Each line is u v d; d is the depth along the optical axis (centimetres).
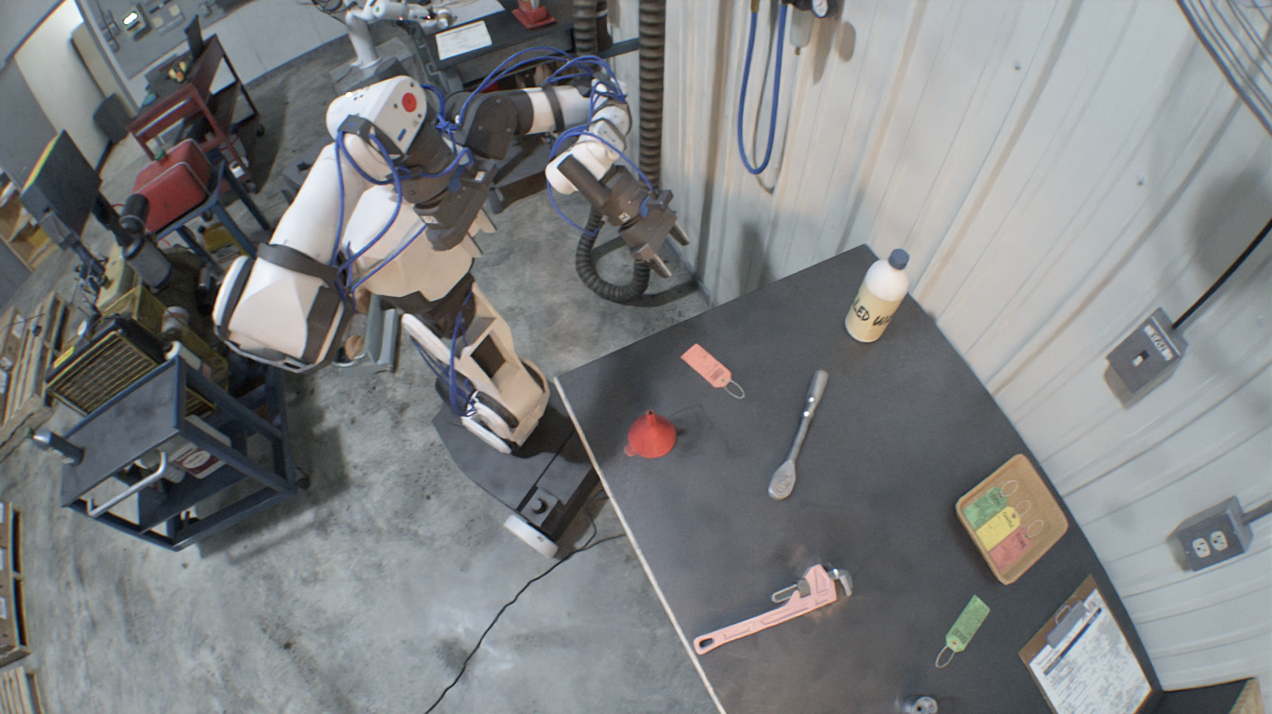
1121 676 63.8
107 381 120.4
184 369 128.8
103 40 235.3
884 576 78.9
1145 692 60.9
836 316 103.5
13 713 97.9
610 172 85.5
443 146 59.4
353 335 210.8
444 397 174.8
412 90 51.3
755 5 100.1
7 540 153.4
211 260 230.6
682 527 84.7
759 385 96.6
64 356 104.8
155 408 121.3
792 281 108.0
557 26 189.4
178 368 125.6
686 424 93.5
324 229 46.6
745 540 83.2
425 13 182.1
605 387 97.5
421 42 293.0
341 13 185.5
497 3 206.4
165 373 127.3
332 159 47.5
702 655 74.7
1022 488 83.7
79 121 311.0
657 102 133.1
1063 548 77.8
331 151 47.4
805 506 85.4
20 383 195.4
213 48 240.5
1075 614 70.5
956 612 74.8
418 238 76.8
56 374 103.5
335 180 47.5
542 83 93.1
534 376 137.7
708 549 82.8
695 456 90.5
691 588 79.8
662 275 97.7
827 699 70.1
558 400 189.2
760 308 104.9
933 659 71.5
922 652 72.3
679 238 99.7
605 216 89.7
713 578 80.5
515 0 207.2
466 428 184.9
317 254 46.3
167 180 160.7
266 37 343.6
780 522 84.3
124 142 378.2
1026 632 71.5
